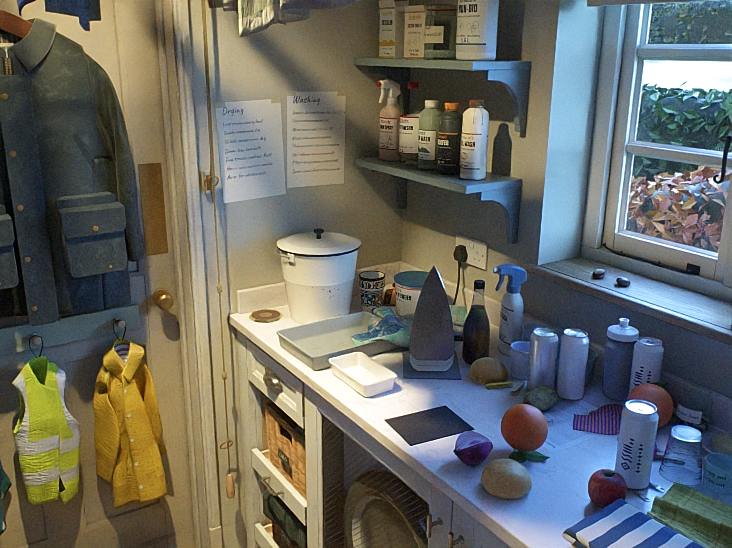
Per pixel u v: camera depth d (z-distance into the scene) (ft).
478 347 6.305
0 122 6.045
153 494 7.575
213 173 6.866
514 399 5.773
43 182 6.310
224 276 7.428
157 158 7.077
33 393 6.755
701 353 5.456
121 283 6.881
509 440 4.883
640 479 4.557
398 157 7.706
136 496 7.573
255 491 8.037
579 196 6.812
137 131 6.908
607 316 6.151
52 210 6.386
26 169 6.021
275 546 7.770
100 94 6.537
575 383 5.684
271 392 7.109
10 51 5.896
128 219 6.682
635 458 4.519
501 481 4.486
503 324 6.560
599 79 6.513
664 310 5.598
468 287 7.650
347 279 7.199
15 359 6.839
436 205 7.891
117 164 6.519
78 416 7.356
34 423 6.803
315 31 7.281
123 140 6.453
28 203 6.106
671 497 4.517
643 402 4.596
